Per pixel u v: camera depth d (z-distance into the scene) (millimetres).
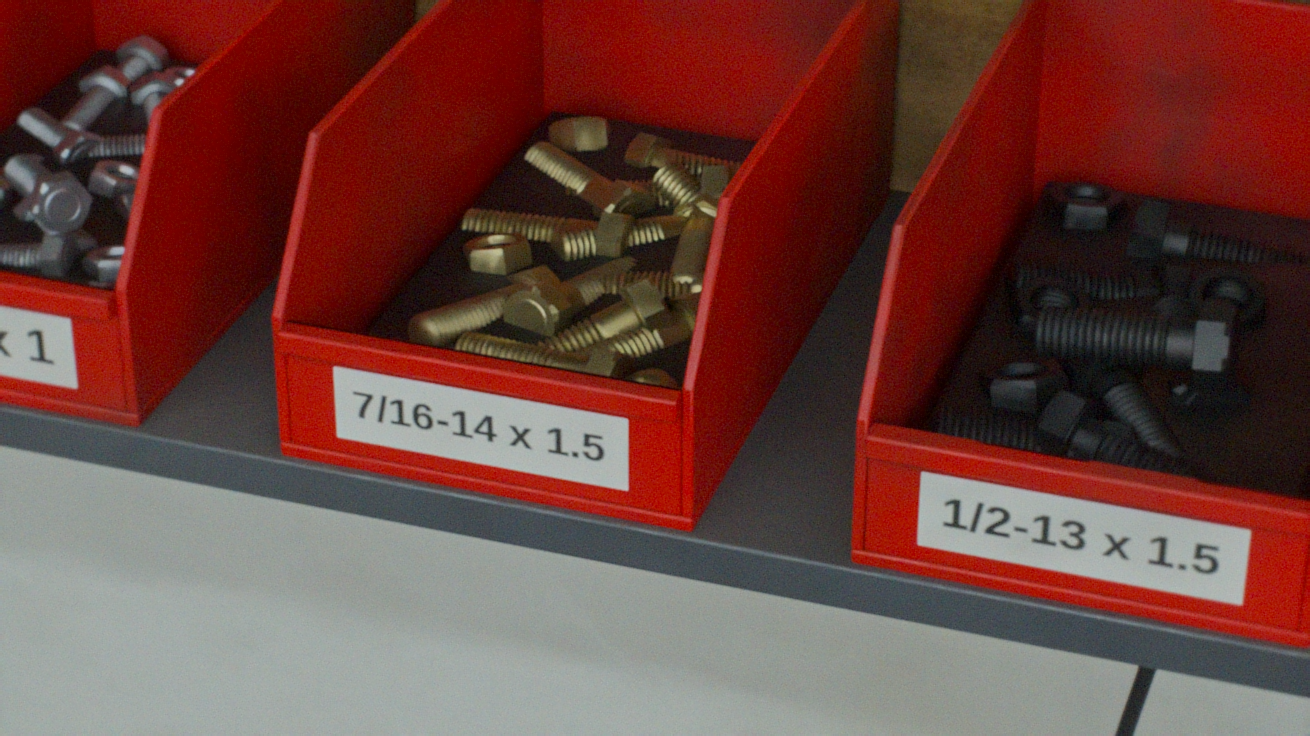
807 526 723
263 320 805
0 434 771
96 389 757
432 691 1038
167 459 758
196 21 910
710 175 821
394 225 787
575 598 998
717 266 702
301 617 1041
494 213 813
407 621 1027
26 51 884
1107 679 947
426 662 1033
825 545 716
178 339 772
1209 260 797
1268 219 816
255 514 1025
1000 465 679
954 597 702
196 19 909
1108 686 948
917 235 706
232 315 801
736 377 735
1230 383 714
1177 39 813
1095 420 717
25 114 871
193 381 778
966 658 960
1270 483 705
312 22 819
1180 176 832
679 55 863
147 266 748
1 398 768
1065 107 833
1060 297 774
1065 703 956
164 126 744
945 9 840
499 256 790
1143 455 709
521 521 732
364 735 1058
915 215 700
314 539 1022
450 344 761
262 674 1059
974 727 972
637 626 996
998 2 834
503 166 860
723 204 704
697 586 980
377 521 1010
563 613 1003
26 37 883
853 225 828
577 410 713
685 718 1008
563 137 854
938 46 846
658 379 737
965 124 739
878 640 968
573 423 715
